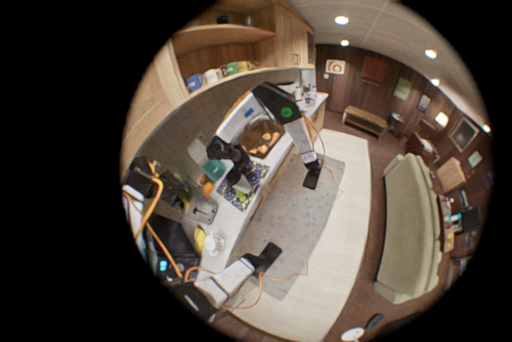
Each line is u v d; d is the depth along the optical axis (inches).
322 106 64.80
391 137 92.03
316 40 45.45
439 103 35.77
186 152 14.00
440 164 58.95
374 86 73.38
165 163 7.94
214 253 9.49
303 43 26.23
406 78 46.16
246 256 7.67
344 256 33.94
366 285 21.31
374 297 14.54
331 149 76.31
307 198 17.86
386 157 71.99
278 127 38.58
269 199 17.60
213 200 15.29
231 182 13.36
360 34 21.95
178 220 10.44
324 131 91.27
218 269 7.56
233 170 14.95
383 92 73.48
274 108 7.55
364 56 51.34
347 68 69.51
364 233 40.00
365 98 89.40
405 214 26.48
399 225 27.25
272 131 41.31
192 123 13.64
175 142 10.10
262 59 21.19
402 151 77.97
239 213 15.70
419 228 16.39
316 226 14.79
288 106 7.69
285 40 17.40
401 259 16.18
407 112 73.87
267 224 14.75
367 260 30.63
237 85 22.32
